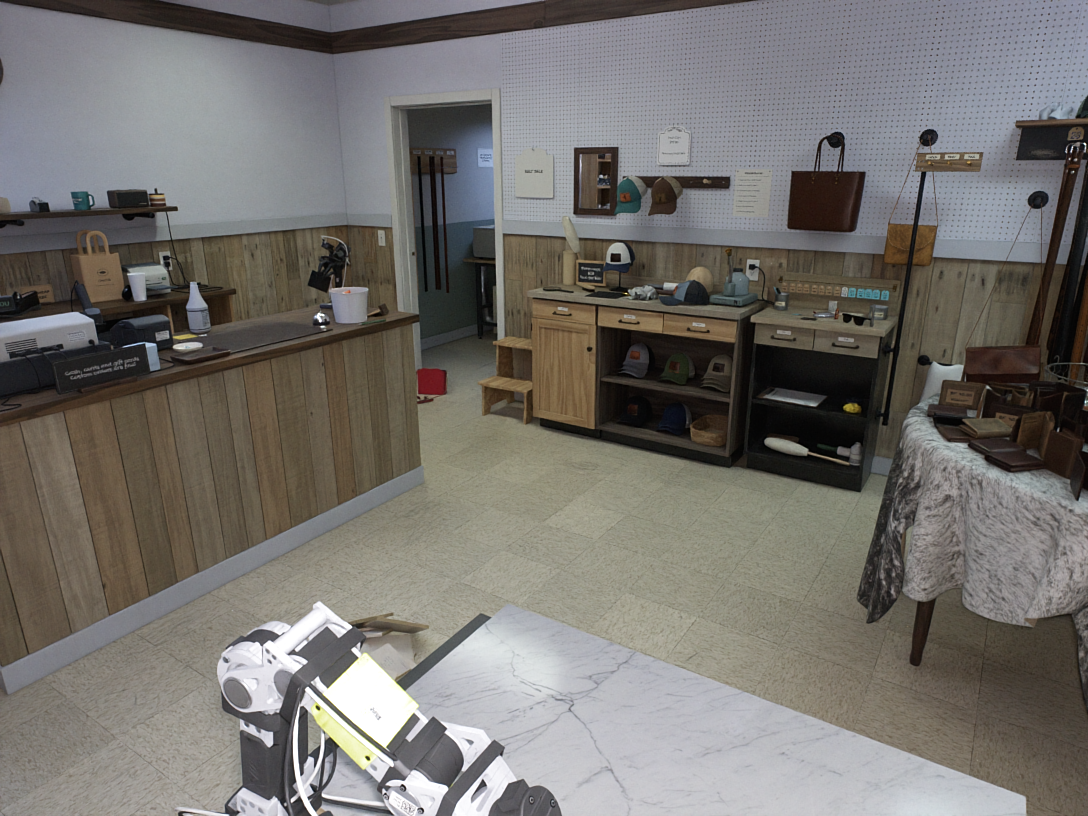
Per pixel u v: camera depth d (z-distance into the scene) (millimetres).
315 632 746
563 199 4602
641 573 3007
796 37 3625
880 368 3548
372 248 5655
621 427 4381
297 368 3066
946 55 3306
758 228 4001
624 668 1253
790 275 3911
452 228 6780
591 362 4281
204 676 2407
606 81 4236
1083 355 3323
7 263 3858
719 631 2629
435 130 6372
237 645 723
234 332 3185
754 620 2692
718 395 3960
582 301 4177
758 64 3756
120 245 4325
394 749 673
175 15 4341
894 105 3471
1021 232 3327
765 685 2355
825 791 1005
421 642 2575
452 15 4669
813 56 3606
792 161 3790
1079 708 2249
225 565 2925
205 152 4662
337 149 5526
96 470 2441
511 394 5175
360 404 3405
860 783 1018
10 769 2037
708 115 3965
